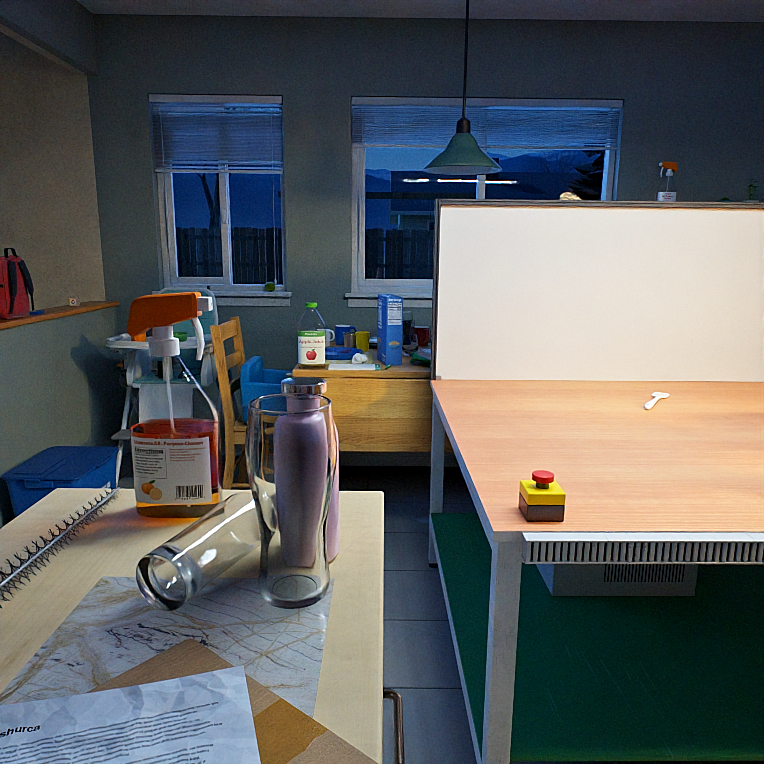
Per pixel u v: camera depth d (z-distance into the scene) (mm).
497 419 1802
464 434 1650
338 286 3618
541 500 1111
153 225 3544
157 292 3574
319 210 3529
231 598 585
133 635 528
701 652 1579
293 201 3518
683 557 1069
